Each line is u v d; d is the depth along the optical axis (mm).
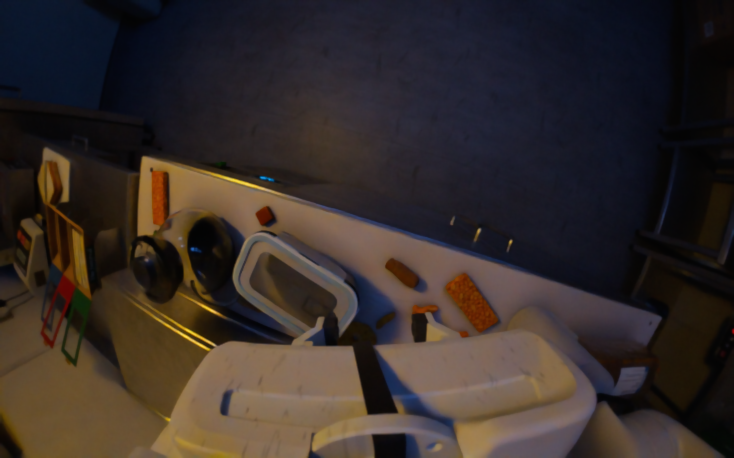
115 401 448
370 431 64
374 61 1129
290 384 99
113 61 1207
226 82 1241
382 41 1101
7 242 450
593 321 376
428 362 109
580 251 1163
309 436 72
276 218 417
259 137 1282
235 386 94
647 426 112
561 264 674
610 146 1019
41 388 319
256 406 87
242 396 91
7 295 445
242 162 1322
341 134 1226
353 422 68
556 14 913
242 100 1252
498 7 968
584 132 1036
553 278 393
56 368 401
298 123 1241
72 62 895
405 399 91
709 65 573
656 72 840
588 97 989
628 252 1108
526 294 386
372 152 1224
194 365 378
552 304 382
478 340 121
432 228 555
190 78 1261
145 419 455
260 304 362
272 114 1248
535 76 1024
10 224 440
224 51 1203
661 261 900
